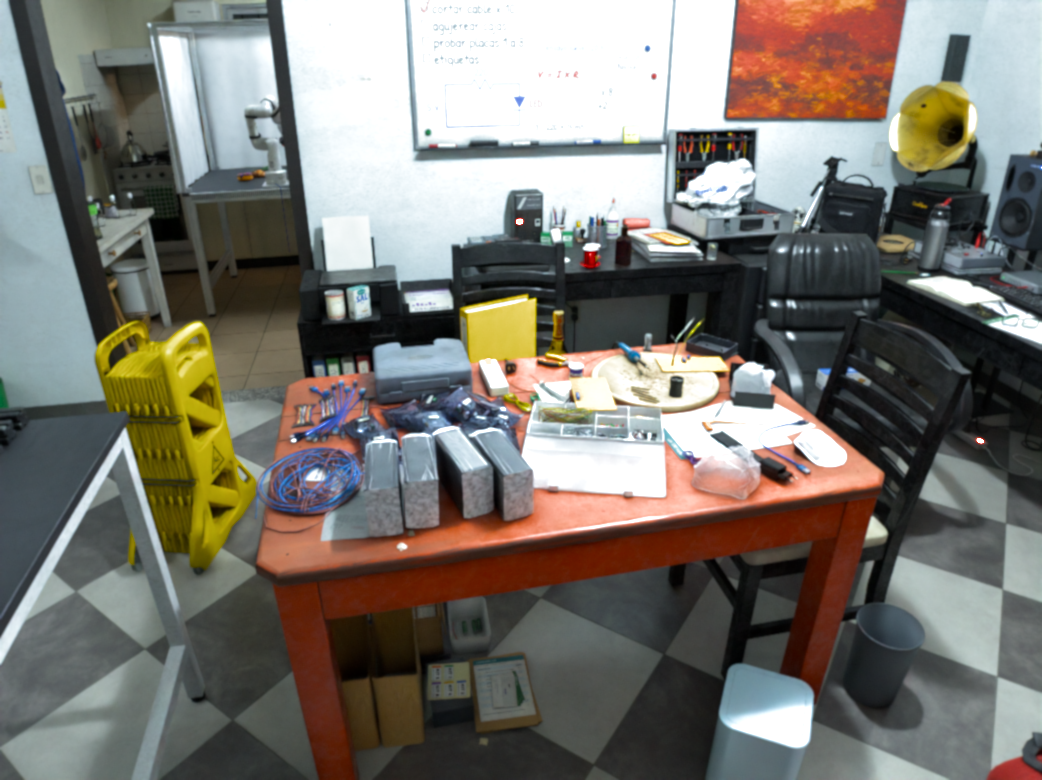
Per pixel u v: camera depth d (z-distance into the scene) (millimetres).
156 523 2370
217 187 4386
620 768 1689
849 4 3167
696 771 1678
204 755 1712
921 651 2005
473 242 3201
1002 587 2242
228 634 2086
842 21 3196
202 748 1730
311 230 3194
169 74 4190
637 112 3234
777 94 3294
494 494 1425
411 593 1365
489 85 3057
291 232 5536
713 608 2186
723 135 3338
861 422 1933
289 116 2960
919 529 2532
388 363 1890
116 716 1809
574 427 1660
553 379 1993
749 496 1468
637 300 3678
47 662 1968
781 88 3285
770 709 1547
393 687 1648
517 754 1727
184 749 1726
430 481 1331
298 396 1901
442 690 1834
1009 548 2421
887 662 1740
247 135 5059
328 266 3164
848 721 1796
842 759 1695
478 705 1847
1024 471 2874
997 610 2146
